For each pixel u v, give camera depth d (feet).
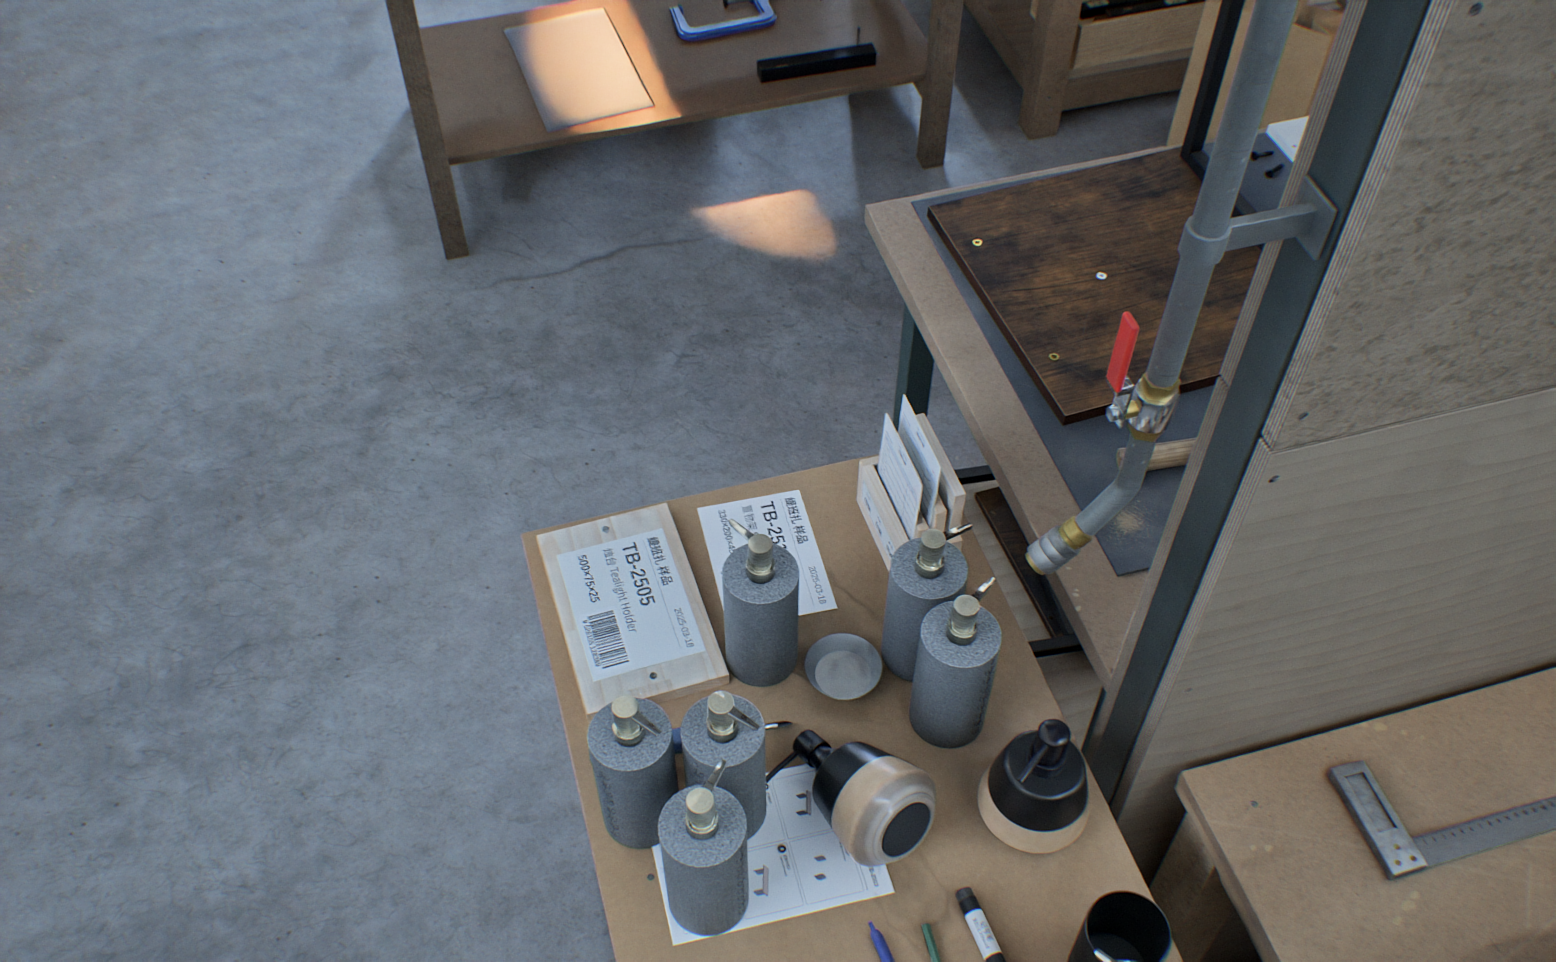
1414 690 4.553
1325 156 2.786
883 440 4.947
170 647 7.959
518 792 7.367
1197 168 6.209
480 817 7.280
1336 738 4.484
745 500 5.286
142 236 10.190
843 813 4.198
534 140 9.671
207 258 10.029
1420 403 3.260
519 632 7.995
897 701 4.735
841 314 9.602
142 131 10.982
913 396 6.890
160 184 10.563
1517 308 3.077
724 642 4.890
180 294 9.796
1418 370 3.154
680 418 9.016
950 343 5.708
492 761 7.482
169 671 7.859
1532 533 3.933
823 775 4.317
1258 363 3.199
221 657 7.914
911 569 4.464
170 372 9.322
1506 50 2.464
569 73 10.126
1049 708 4.713
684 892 4.009
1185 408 5.451
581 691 4.704
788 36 10.419
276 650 7.939
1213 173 2.678
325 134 10.920
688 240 10.099
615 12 10.643
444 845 7.186
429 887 7.045
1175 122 10.459
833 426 8.958
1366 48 2.588
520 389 9.191
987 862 4.373
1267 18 2.407
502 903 6.988
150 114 11.120
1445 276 2.917
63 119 11.104
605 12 10.624
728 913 4.139
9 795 7.382
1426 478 3.532
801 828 4.448
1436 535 3.779
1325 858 4.229
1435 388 3.230
